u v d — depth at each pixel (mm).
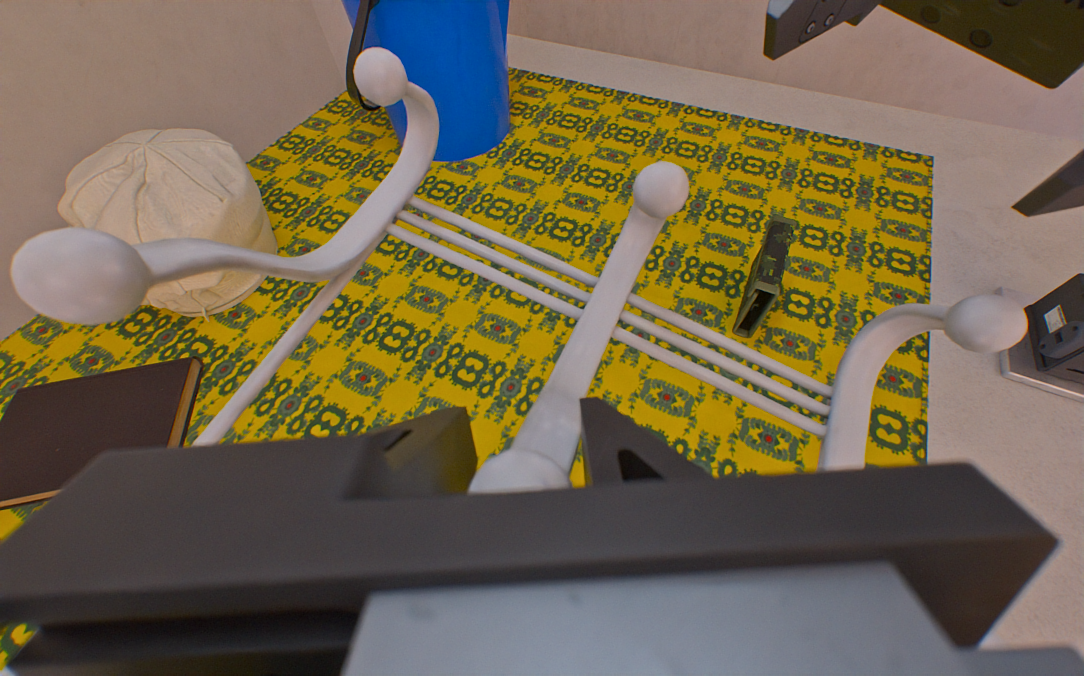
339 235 161
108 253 83
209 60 912
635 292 584
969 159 712
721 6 1603
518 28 1916
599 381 512
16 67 682
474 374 524
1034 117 1458
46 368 553
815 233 631
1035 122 1466
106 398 497
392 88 136
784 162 724
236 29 937
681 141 768
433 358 539
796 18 120
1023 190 666
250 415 505
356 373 531
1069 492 426
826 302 563
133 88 818
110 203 471
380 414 500
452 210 690
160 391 500
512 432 481
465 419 90
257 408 510
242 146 1032
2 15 653
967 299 120
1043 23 113
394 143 799
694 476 70
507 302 583
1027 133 744
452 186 724
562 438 93
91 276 81
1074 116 1414
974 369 503
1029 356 497
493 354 539
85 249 81
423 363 535
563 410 109
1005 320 113
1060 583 385
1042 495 426
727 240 630
